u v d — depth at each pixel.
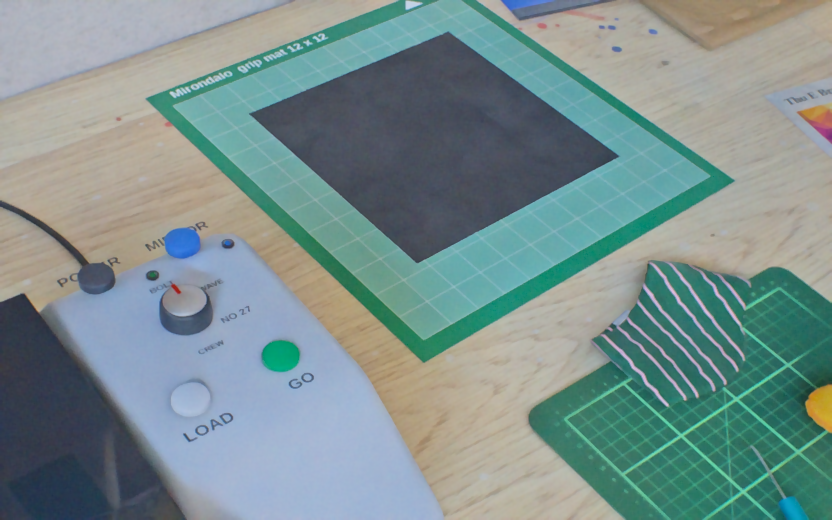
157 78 0.887
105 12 0.864
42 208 0.782
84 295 0.532
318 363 0.511
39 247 0.757
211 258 0.550
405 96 0.894
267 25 0.946
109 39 0.885
